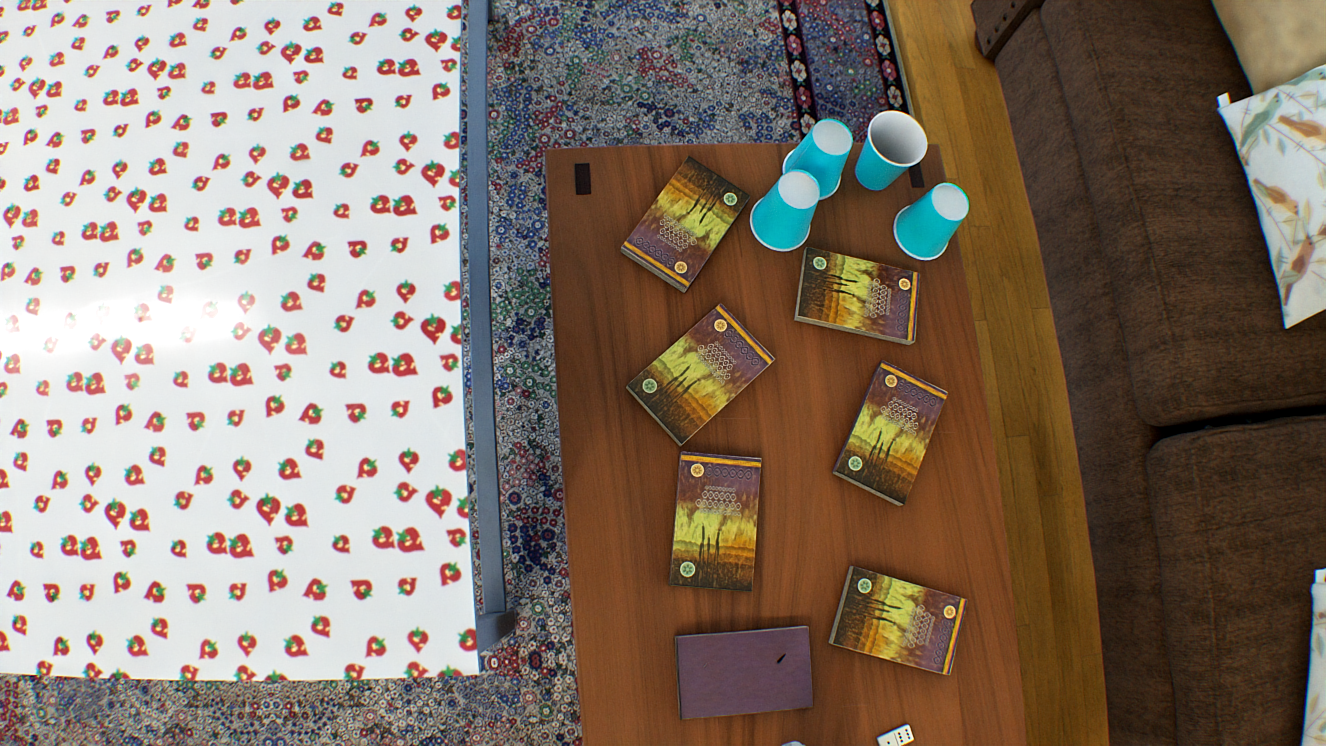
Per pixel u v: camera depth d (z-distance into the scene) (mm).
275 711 1444
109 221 847
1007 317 1798
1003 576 1196
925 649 1141
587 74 1820
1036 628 1641
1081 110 1512
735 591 1152
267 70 909
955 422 1244
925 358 1263
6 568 745
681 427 1178
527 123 1777
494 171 1743
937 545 1196
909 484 1193
